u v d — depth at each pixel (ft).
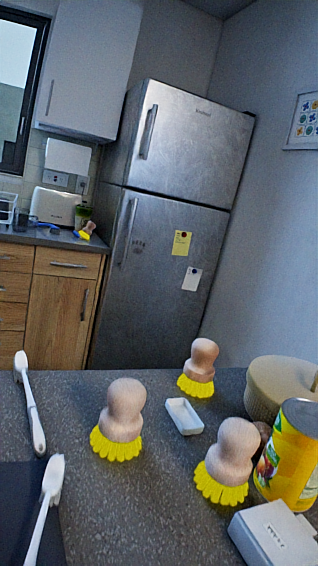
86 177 6.348
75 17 4.513
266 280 4.566
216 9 5.990
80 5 4.477
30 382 1.466
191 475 1.153
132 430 1.130
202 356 1.613
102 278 5.234
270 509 0.948
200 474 1.104
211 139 4.882
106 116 5.160
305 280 3.942
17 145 5.933
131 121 4.715
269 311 4.445
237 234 5.296
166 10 5.910
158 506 0.995
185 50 6.300
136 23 4.852
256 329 4.641
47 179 6.091
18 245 4.539
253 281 4.814
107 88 5.027
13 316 4.819
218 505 1.043
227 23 6.250
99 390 1.533
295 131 4.281
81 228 5.535
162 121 4.527
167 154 4.703
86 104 4.991
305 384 1.581
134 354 5.570
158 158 4.673
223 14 6.118
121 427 1.122
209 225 5.333
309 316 3.826
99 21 4.652
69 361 5.402
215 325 5.580
